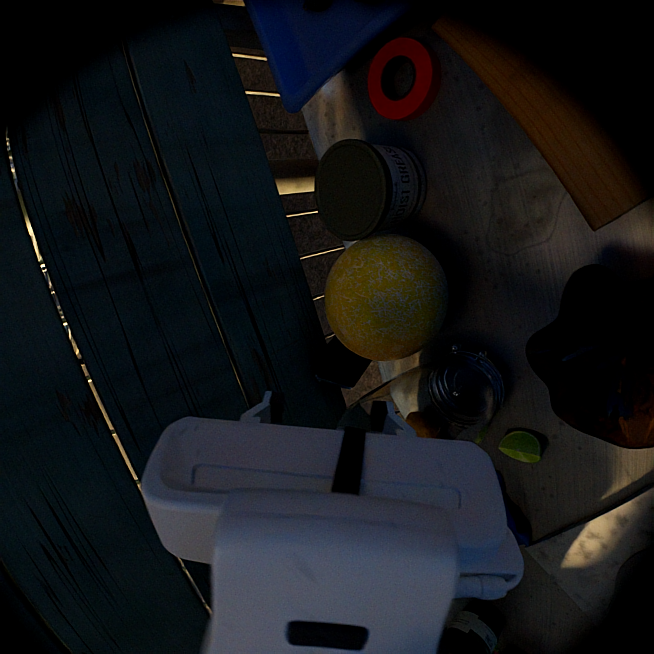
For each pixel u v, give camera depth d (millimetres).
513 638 533
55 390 304
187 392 382
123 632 331
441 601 81
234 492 92
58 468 304
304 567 79
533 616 482
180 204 376
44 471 297
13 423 283
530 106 204
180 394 377
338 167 355
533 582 462
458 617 548
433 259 347
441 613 82
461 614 550
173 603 365
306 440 203
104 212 329
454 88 305
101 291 330
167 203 368
